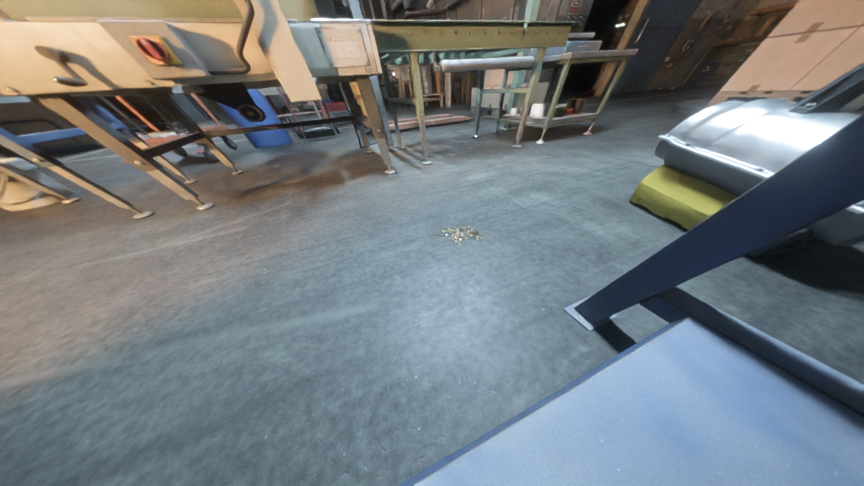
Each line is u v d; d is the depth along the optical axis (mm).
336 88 14023
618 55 1207
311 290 512
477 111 1651
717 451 157
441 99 4493
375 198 924
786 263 483
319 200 947
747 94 1708
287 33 610
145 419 321
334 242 671
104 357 407
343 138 2213
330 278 541
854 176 131
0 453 299
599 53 1153
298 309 468
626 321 396
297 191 1055
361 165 1354
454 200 857
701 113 539
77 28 515
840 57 1361
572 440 167
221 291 529
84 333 454
